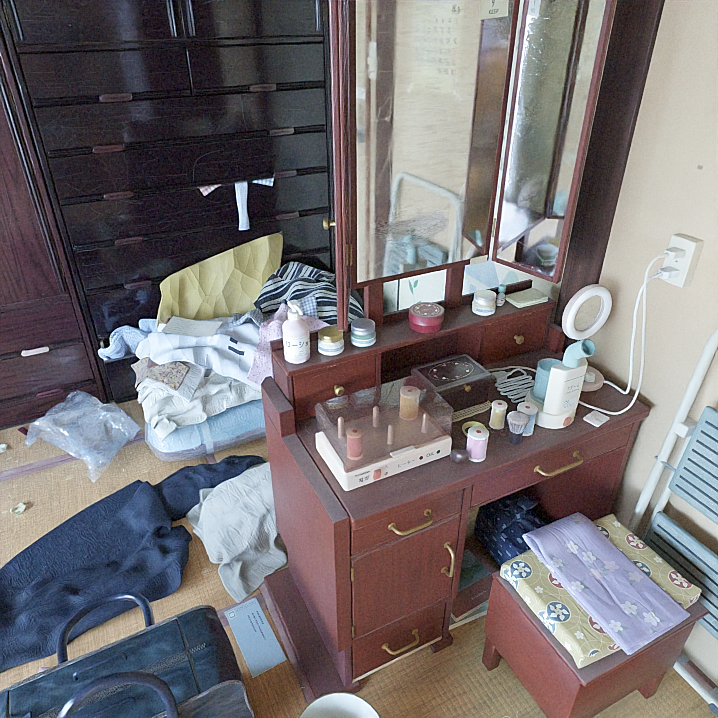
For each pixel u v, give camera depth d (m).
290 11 1.978
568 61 1.067
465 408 1.289
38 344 2.135
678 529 1.276
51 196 1.922
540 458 1.222
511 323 1.426
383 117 1.083
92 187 1.966
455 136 1.170
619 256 1.325
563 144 1.131
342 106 0.873
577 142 1.108
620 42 1.181
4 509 1.868
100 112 1.872
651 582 1.172
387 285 2.513
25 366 2.152
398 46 1.031
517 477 1.217
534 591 1.161
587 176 1.337
